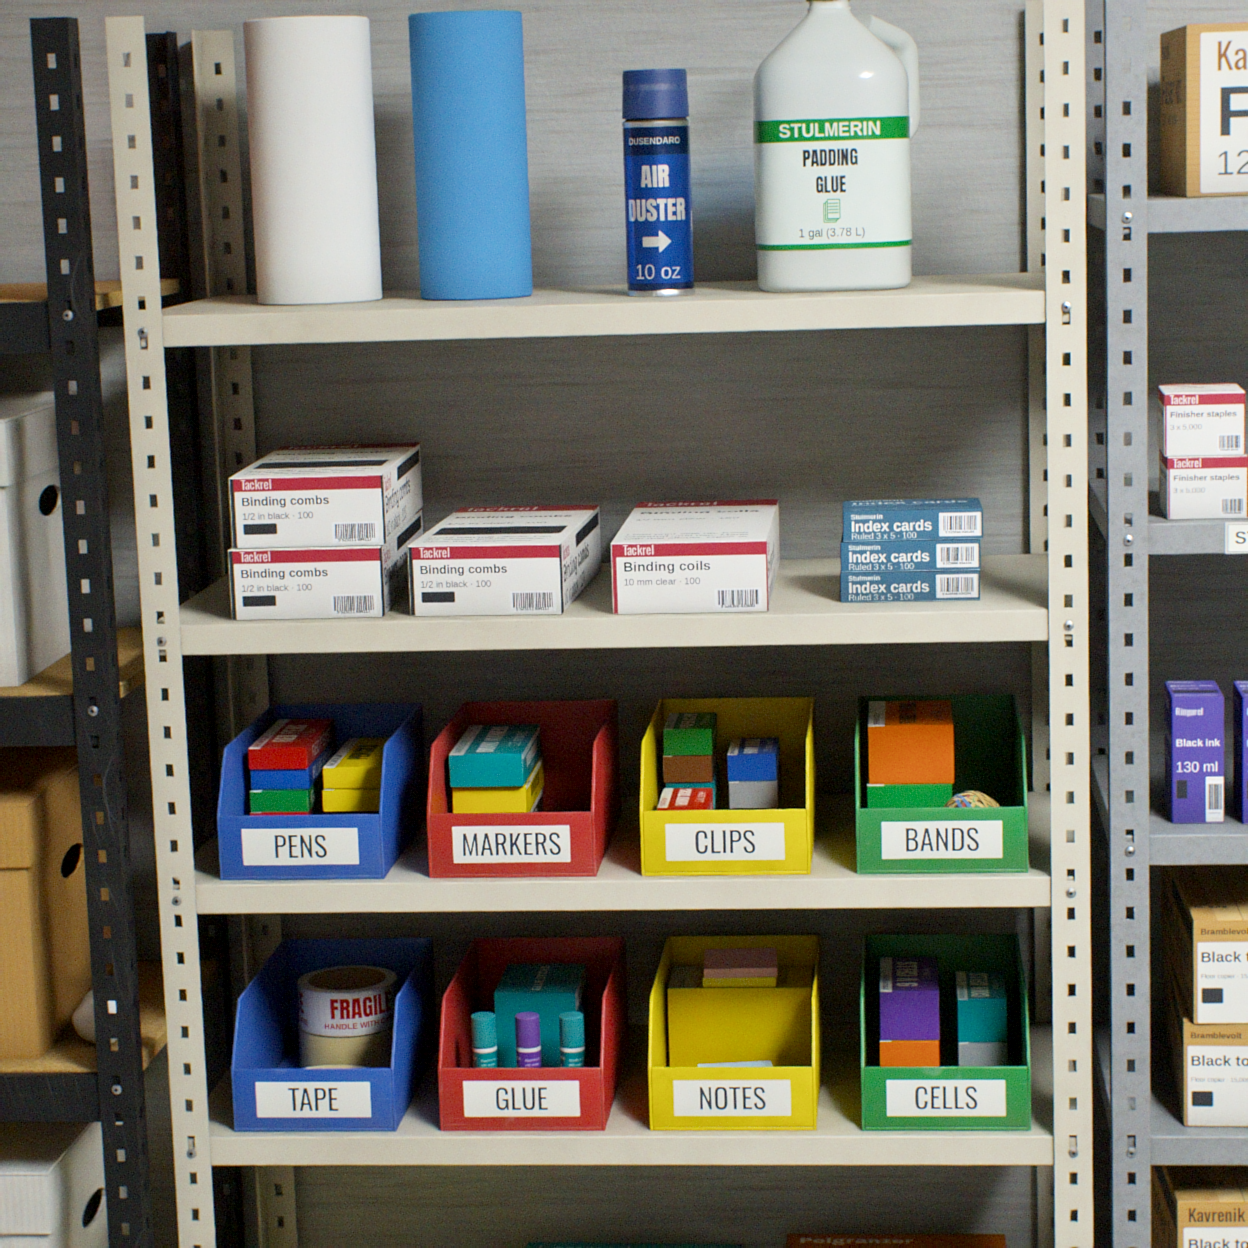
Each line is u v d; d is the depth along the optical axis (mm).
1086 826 2788
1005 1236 3211
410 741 3045
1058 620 2758
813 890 2826
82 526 2786
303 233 2880
